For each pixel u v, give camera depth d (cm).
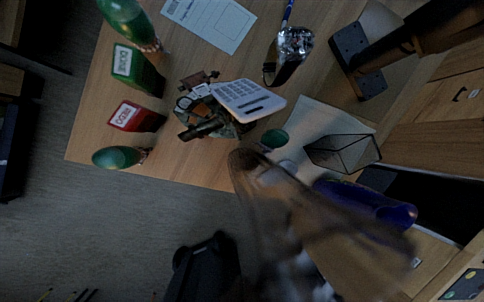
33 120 87.2
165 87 18.9
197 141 21.6
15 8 57.3
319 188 24.1
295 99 22.4
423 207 92.6
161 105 19.4
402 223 17.5
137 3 12.2
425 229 61.7
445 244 54.8
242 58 19.5
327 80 22.4
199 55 18.5
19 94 75.1
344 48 20.5
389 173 86.3
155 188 112.6
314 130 24.3
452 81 74.8
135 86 14.4
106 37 16.5
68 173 98.8
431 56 24.4
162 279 139.6
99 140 19.3
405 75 24.6
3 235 102.8
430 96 80.6
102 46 16.6
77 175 100.1
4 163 78.5
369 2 20.3
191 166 22.5
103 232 115.4
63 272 119.2
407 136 82.0
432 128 73.6
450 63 79.1
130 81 13.0
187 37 17.8
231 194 126.1
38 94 83.1
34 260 112.0
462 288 53.9
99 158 14.0
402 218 17.7
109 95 18.1
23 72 72.9
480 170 55.1
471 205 77.2
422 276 56.2
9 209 98.7
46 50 79.5
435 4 11.9
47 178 97.4
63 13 76.5
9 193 96.0
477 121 61.2
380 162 88.8
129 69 12.5
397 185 98.2
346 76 22.7
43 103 85.7
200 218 127.5
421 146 74.3
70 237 111.8
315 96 22.8
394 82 24.6
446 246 54.4
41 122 88.2
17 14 58.2
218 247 112.1
